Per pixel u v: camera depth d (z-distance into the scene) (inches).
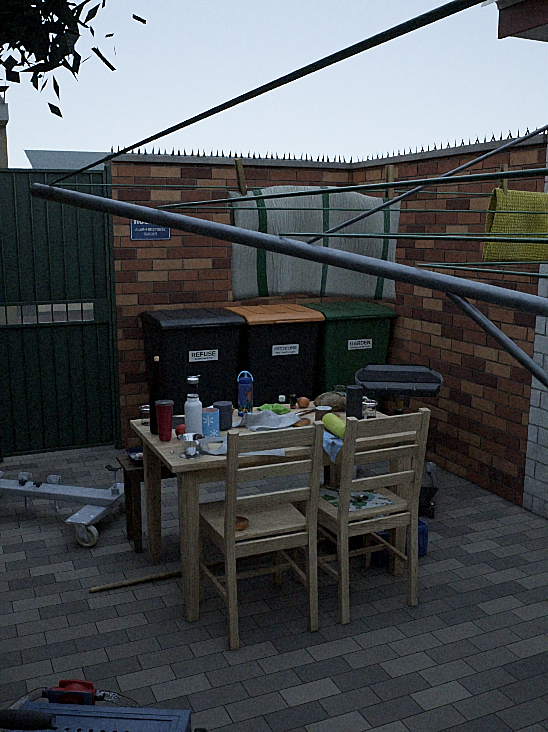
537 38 146.02
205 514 120.60
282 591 130.82
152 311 198.51
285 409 143.65
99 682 104.00
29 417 203.05
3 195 190.55
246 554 111.85
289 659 109.92
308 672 106.62
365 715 96.92
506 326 169.86
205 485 184.91
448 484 185.34
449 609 124.27
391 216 53.15
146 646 113.27
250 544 111.80
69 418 208.18
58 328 202.46
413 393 158.74
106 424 212.85
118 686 103.12
